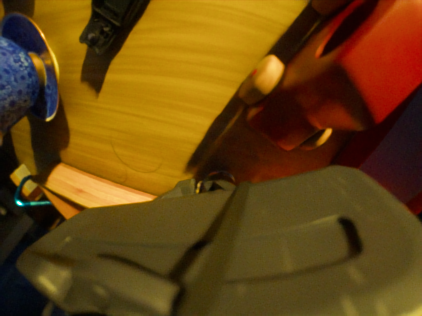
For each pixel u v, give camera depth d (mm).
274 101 75
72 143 159
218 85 104
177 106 118
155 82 106
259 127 90
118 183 195
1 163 238
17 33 60
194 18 75
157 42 87
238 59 90
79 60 93
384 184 133
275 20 70
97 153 163
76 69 99
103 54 92
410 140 91
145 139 142
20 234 1013
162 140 141
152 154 153
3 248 785
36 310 1501
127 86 109
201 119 123
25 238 1363
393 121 68
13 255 1297
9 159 235
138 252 53
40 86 95
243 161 145
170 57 94
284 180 71
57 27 72
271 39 79
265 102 78
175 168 161
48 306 680
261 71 69
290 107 74
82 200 154
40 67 83
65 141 158
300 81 56
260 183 76
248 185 74
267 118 83
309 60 54
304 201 52
